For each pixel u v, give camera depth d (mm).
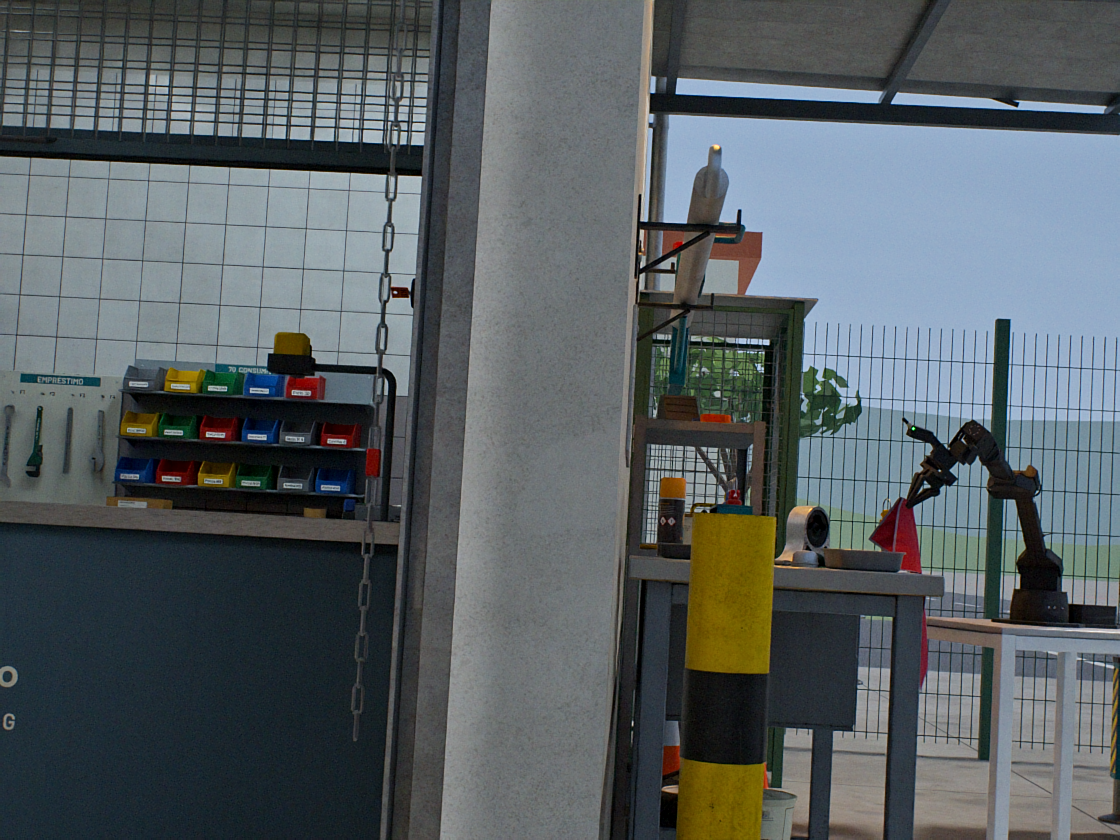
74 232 8490
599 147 2227
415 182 8438
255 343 8414
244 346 8415
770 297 6821
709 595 2292
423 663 2190
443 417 2212
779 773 6717
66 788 3131
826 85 8417
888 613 3285
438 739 2183
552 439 2202
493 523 2197
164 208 8480
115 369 8433
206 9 8532
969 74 8091
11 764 3138
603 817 2206
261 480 8105
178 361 8406
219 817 3116
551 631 2185
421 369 2268
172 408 8390
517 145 2231
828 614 4077
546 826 2168
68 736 3137
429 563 2199
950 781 7233
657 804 3273
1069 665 4298
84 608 3153
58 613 3154
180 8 8540
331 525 3111
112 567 3156
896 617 3282
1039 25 7316
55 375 8423
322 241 8436
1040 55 7649
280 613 3138
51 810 3129
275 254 8441
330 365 3635
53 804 3130
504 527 2197
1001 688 3750
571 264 2217
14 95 8552
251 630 3137
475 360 2213
